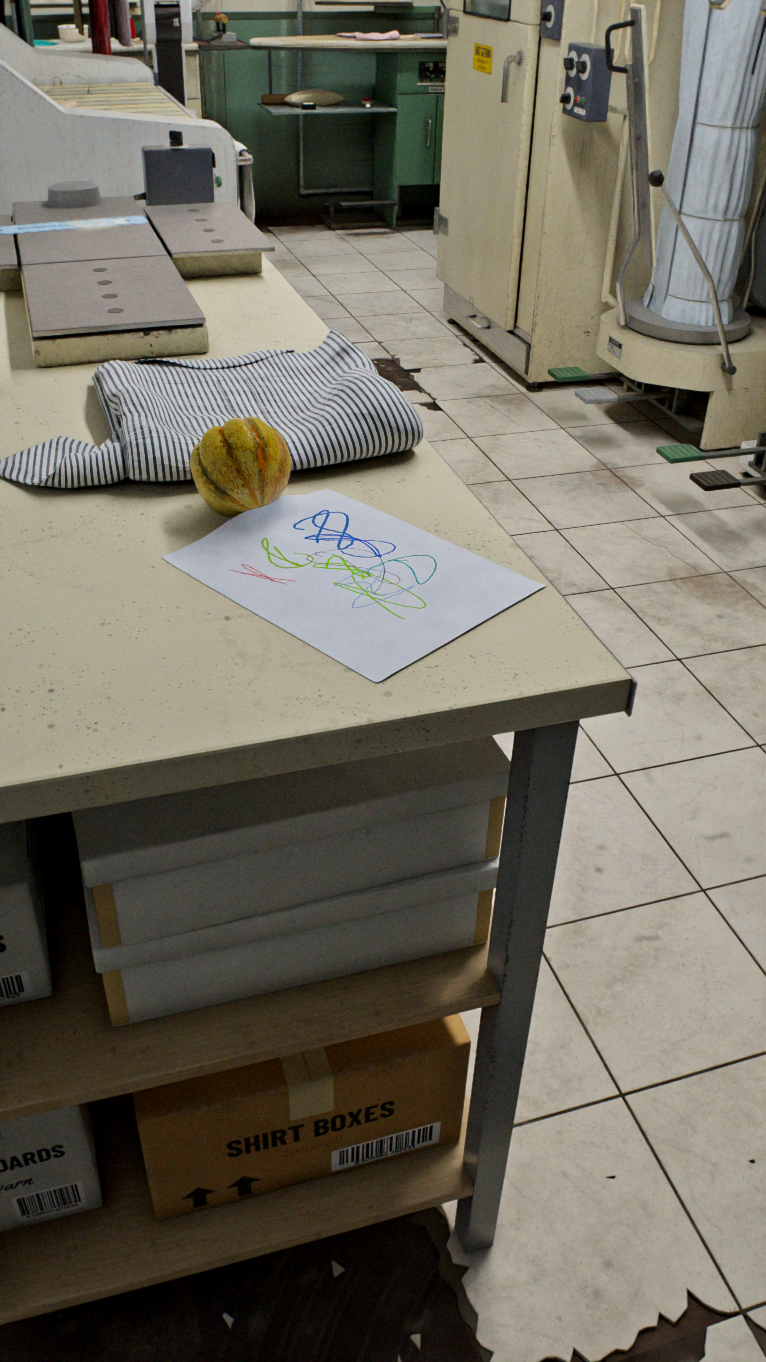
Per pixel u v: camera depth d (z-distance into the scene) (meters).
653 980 1.765
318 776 1.005
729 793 2.147
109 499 1.115
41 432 1.252
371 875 1.040
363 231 5.825
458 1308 1.338
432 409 3.765
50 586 0.972
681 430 3.657
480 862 1.082
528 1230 1.419
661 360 3.320
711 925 1.864
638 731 2.304
